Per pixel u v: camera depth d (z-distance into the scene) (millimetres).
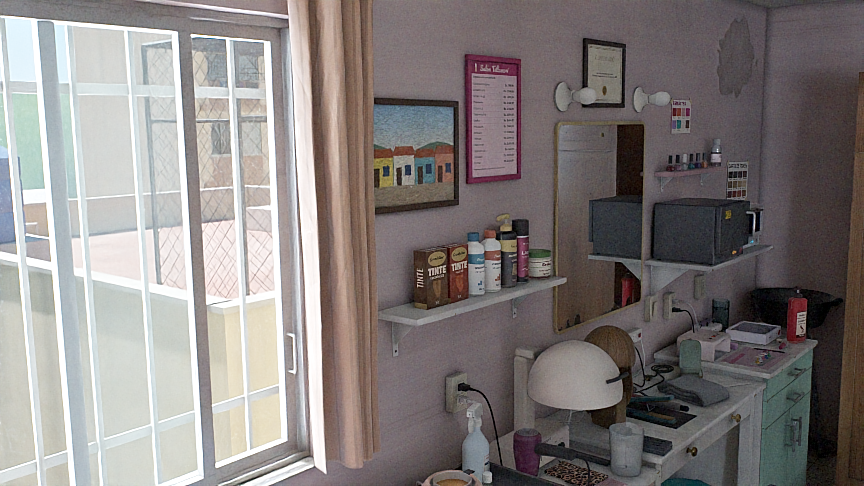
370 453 2072
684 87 3694
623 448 2687
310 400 2025
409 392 2397
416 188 2335
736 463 3483
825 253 4387
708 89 3905
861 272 3752
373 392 2095
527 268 2630
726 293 4308
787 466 3671
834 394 4443
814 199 4391
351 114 1941
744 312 4545
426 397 2460
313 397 2001
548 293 2945
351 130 1946
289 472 2072
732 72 4121
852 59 4189
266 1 1892
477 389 2658
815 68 4309
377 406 2107
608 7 3108
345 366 1986
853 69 4192
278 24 1985
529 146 2774
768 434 3420
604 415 2863
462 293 2384
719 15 3934
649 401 2936
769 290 4416
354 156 1953
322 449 1996
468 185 2533
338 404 2026
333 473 2184
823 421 4498
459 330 2558
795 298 3773
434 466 2517
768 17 4433
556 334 3011
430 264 2260
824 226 4374
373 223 2025
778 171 4496
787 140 4445
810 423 4545
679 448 2699
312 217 1933
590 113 3070
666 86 3551
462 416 2607
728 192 4207
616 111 3224
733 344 3697
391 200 2259
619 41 3196
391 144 2240
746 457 3362
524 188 2772
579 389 2395
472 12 2478
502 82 2611
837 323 4389
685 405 3088
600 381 2410
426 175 2364
